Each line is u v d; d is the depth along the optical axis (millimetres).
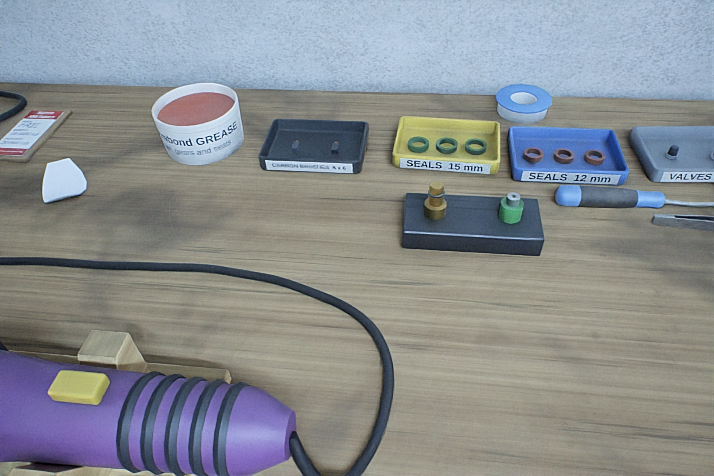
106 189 515
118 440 258
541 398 342
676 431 323
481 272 420
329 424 336
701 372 350
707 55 558
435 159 503
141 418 261
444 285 412
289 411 273
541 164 509
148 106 623
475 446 322
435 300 402
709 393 340
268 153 539
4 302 418
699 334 371
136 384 272
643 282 406
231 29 602
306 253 443
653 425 326
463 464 314
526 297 400
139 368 333
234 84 651
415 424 333
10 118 609
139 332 392
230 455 255
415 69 608
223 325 394
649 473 306
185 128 505
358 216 472
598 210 465
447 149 523
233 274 423
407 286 413
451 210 443
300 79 635
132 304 412
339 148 542
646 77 582
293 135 562
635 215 459
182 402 264
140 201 500
